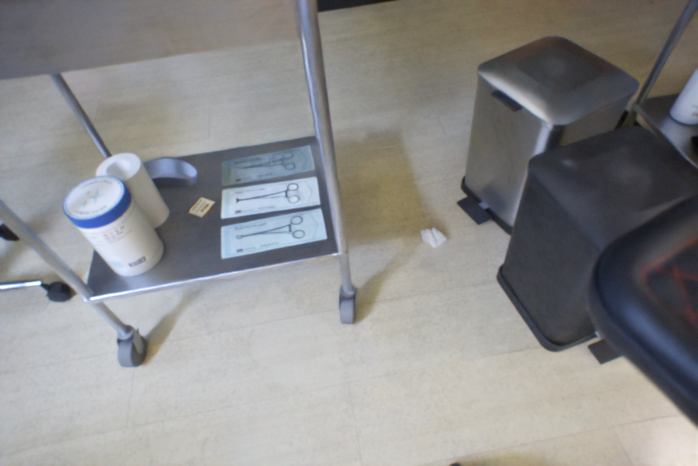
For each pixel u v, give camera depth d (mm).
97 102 1816
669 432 955
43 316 1224
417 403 1019
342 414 1015
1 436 1042
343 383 1057
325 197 1069
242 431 1008
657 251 362
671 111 1154
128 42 580
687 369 313
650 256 360
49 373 1124
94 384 1098
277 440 992
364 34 2002
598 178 834
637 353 342
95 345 1161
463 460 945
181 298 1229
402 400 1025
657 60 1105
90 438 1022
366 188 1435
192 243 1009
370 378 1061
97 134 1087
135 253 923
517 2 2078
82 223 829
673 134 1119
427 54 1873
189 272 962
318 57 613
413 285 1205
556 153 888
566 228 836
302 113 1692
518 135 1063
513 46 1864
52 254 829
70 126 1731
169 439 1009
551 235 890
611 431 961
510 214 1238
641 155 862
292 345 1123
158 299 1232
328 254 966
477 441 965
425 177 1447
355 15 2108
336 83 1794
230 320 1178
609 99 989
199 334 1160
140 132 1681
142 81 1887
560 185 838
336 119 1658
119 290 946
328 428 1000
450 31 1967
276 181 1113
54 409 1068
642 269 356
